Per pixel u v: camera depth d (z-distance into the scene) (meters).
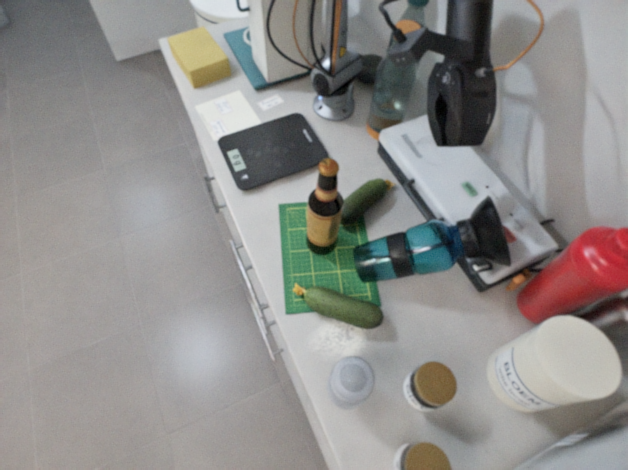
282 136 0.902
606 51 0.590
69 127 2.217
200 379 1.502
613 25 0.569
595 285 0.524
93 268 1.752
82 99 2.339
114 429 1.413
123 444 1.387
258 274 0.742
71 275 1.735
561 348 0.507
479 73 0.551
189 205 1.928
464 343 0.670
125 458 1.365
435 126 0.607
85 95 2.357
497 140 0.856
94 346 1.570
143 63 2.512
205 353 1.554
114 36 2.389
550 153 0.743
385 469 0.574
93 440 1.394
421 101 0.986
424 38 0.485
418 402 0.573
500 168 0.877
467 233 0.619
